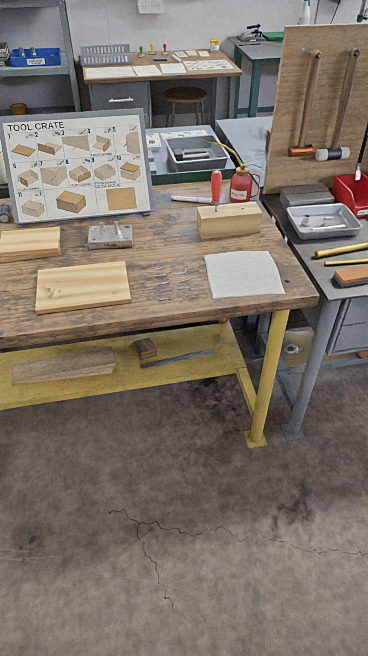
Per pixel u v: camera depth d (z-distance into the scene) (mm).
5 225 1420
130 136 1427
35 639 1310
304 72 1354
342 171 1619
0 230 1398
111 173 1434
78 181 1421
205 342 1959
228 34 3192
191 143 1870
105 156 1423
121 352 1912
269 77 3450
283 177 1584
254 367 2072
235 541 1513
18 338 1078
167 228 1416
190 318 1149
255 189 3327
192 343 1954
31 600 1382
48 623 1339
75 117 1392
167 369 1846
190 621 1346
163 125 3539
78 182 1421
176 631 1327
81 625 1336
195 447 1769
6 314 1120
